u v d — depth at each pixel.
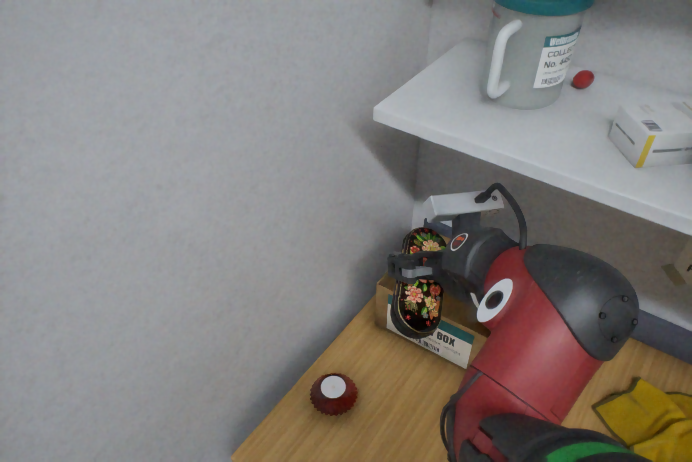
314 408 0.834
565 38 0.587
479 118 0.635
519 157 0.576
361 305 1.081
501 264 0.513
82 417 0.560
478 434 0.359
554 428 0.305
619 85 0.687
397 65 0.811
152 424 0.665
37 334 0.474
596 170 0.557
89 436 0.581
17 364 0.469
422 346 0.906
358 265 0.989
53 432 0.535
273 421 0.819
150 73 0.463
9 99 0.377
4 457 0.498
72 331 0.504
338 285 0.952
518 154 0.580
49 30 0.381
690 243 0.790
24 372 0.479
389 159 0.918
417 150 1.001
